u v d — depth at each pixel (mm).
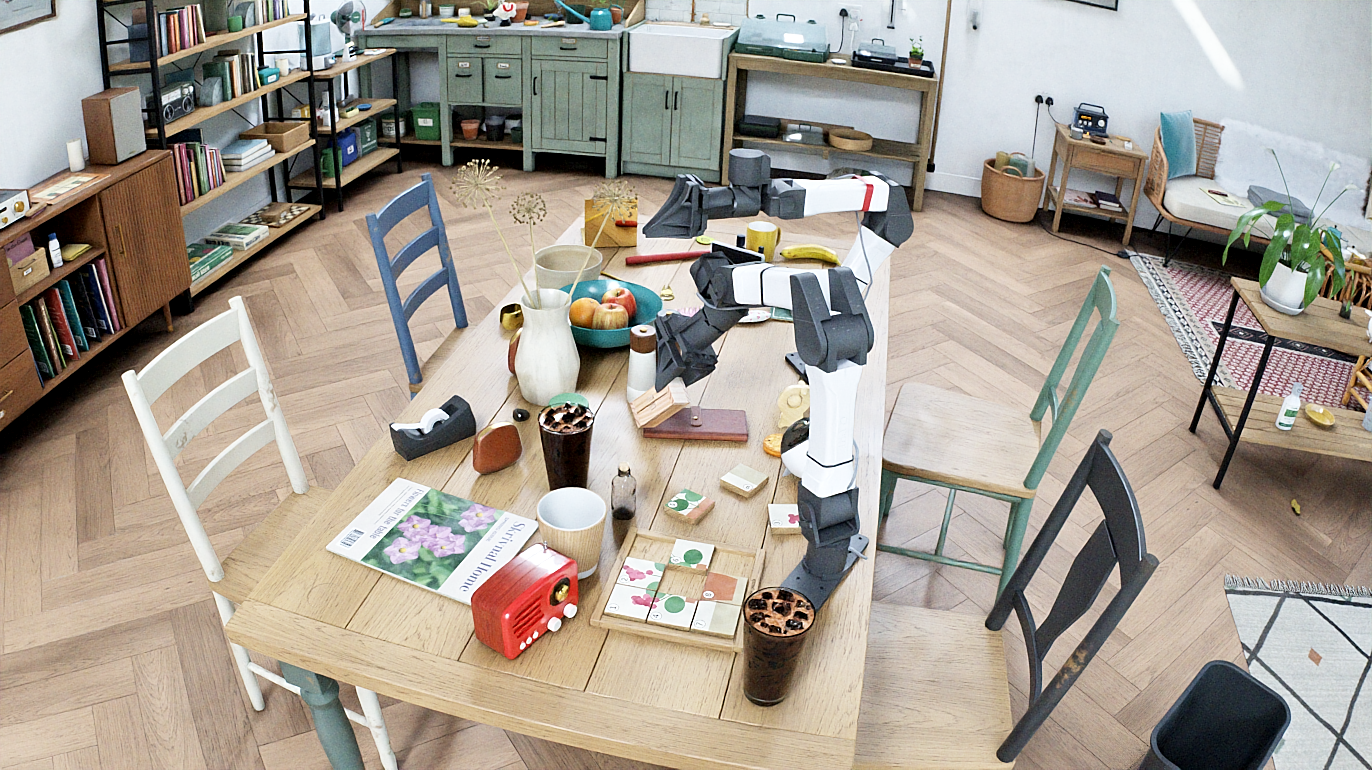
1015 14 4764
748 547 1389
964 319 3848
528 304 1709
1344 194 4493
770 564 1375
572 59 4996
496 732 1928
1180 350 3695
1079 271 4430
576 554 1293
